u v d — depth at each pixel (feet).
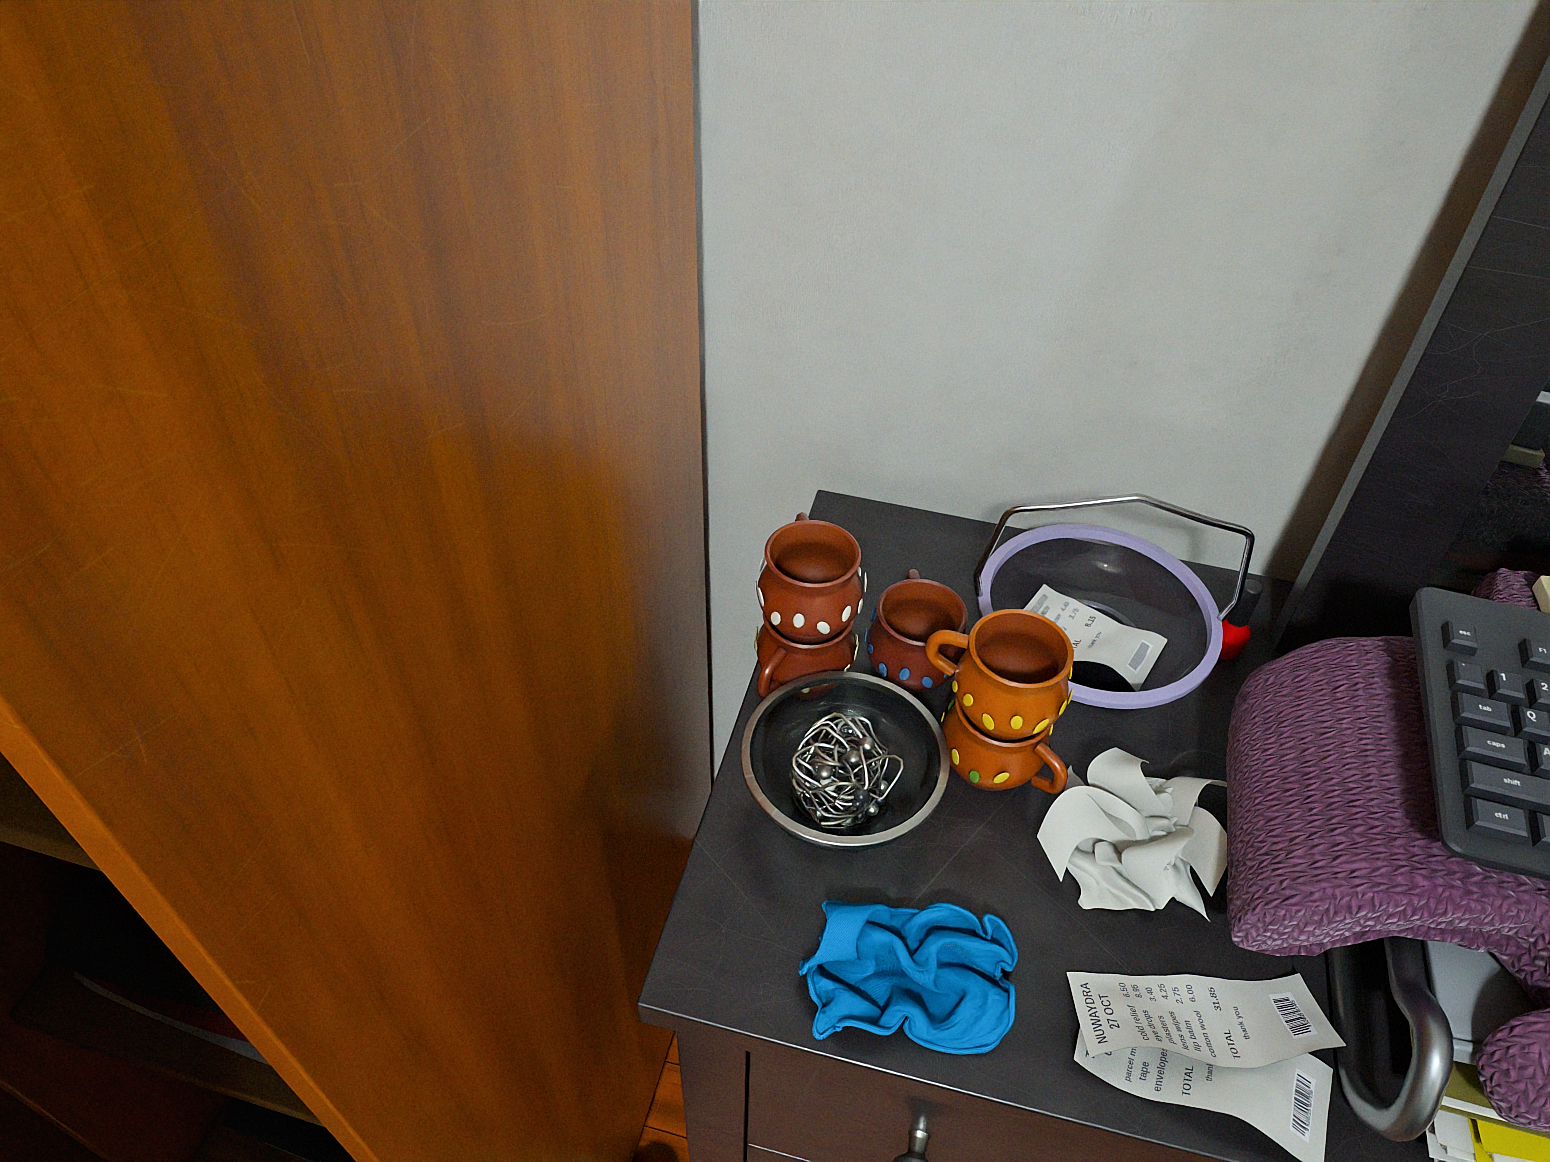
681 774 3.547
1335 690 1.922
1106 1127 1.809
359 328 1.238
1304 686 1.973
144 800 1.040
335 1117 1.594
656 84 2.019
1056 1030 1.922
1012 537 2.819
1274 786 1.876
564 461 1.958
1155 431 2.651
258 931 1.281
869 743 2.171
